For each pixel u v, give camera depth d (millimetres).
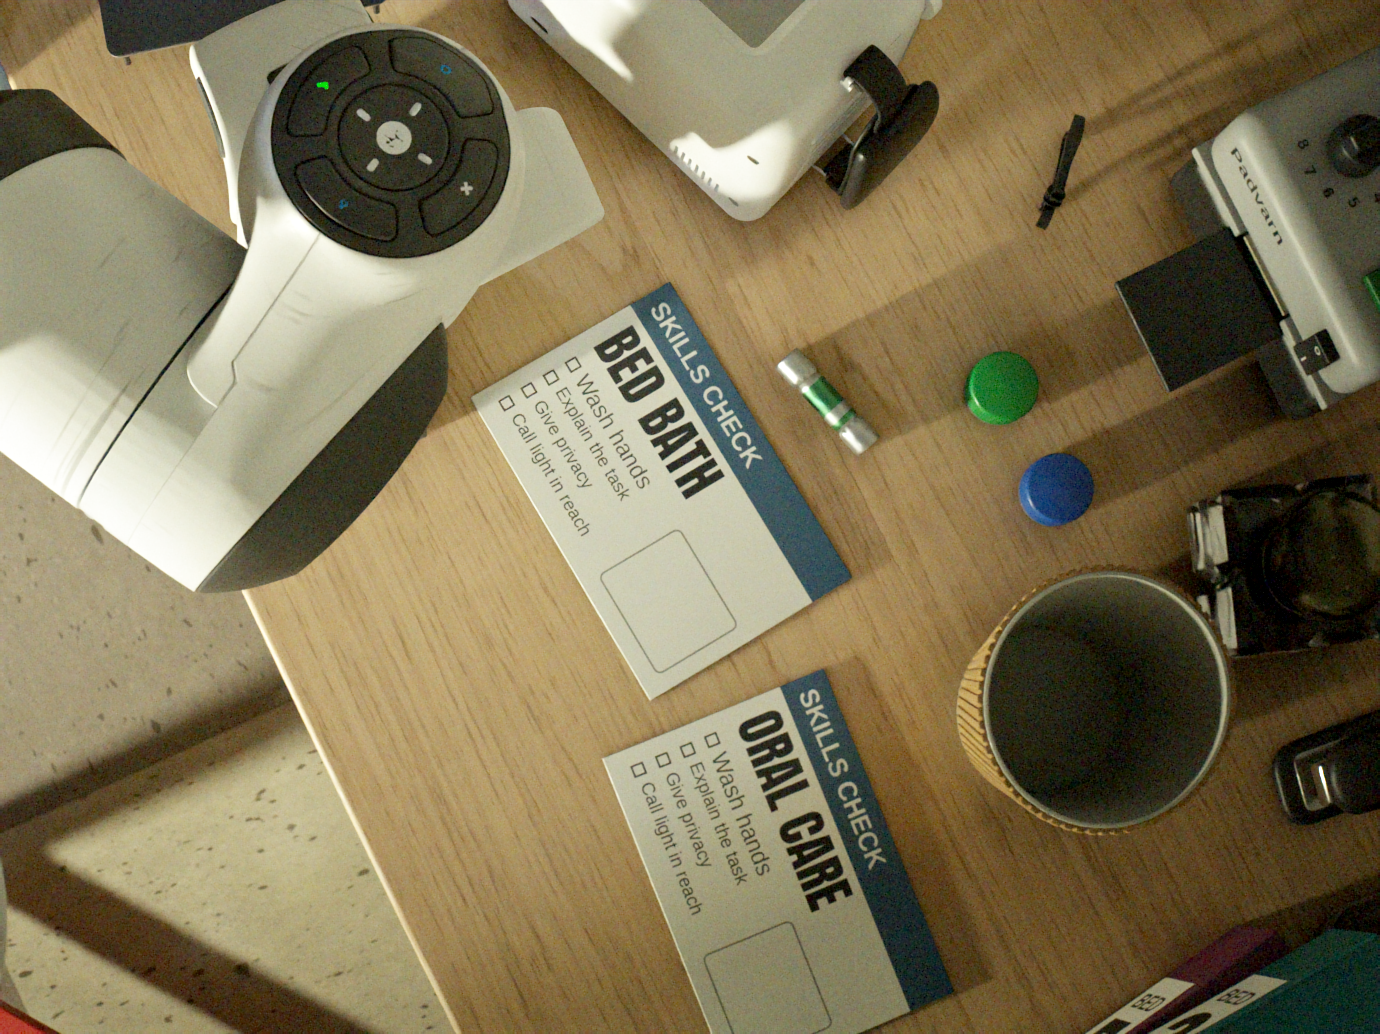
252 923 1583
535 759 917
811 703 916
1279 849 884
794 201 991
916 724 913
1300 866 881
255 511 650
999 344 965
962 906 886
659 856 898
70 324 656
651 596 935
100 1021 1562
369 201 636
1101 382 957
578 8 937
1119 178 987
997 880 888
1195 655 829
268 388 647
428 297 653
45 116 691
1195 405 951
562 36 985
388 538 951
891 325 971
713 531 943
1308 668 909
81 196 674
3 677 1651
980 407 941
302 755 1623
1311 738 892
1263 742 900
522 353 975
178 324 659
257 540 654
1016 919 882
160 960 1576
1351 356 856
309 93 647
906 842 896
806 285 979
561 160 855
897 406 959
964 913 885
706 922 888
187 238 681
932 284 976
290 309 643
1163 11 1012
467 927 894
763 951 882
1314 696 905
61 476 670
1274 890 878
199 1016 1561
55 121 692
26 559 1681
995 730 907
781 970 879
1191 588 925
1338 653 911
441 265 640
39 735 1636
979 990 873
